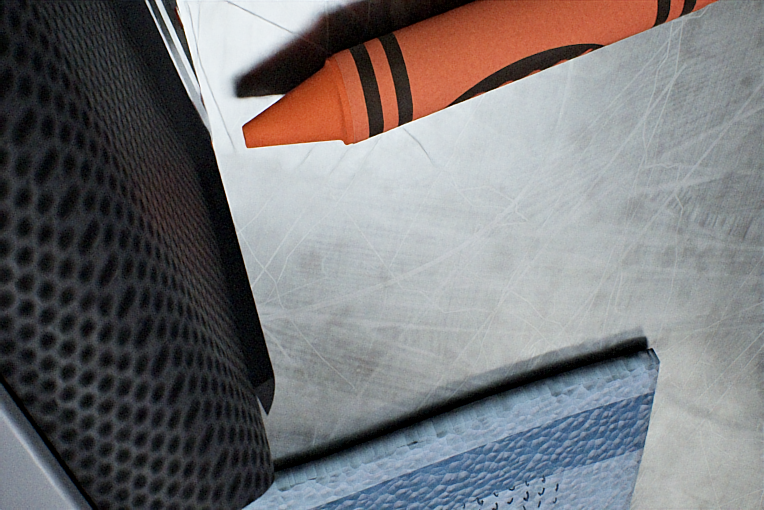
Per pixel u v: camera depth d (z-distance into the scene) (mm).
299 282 235
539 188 245
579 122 239
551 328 269
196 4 196
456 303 254
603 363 280
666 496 323
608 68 234
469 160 234
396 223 236
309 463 263
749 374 306
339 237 233
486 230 246
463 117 228
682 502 327
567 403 278
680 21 235
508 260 253
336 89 201
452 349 261
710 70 244
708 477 325
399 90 202
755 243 279
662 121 247
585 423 284
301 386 251
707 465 322
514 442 278
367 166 226
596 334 276
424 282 248
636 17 211
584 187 249
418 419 270
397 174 230
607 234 260
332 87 201
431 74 203
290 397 252
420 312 252
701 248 273
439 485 277
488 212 243
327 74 203
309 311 241
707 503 332
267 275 232
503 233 248
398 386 262
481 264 251
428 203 236
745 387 309
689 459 317
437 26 205
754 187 268
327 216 229
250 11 200
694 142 254
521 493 291
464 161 234
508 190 242
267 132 202
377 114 203
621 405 285
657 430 305
